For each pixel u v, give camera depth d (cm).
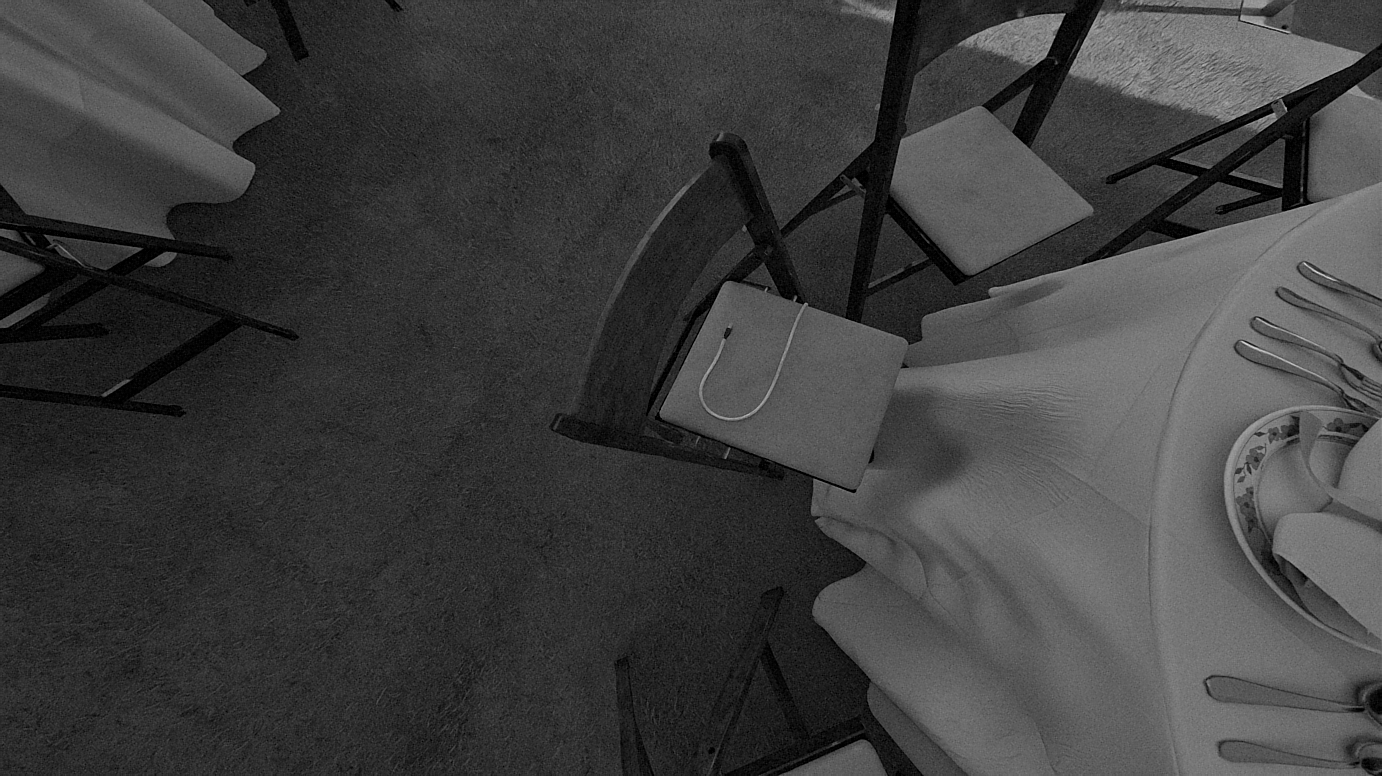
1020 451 58.5
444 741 93.4
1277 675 34.5
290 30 140.3
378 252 127.4
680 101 145.1
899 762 93.3
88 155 106.9
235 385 115.3
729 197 51.9
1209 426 40.2
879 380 71.0
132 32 107.4
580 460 110.8
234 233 128.6
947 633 68.4
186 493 107.3
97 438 110.9
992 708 55.3
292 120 140.9
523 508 107.3
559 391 116.0
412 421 113.2
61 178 105.1
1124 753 37.4
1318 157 86.4
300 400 114.4
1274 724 33.5
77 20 99.8
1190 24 158.7
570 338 120.4
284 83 145.3
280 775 91.3
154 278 124.0
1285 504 37.6
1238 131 144.5
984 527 54.9
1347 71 83.9
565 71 148.3
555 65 149.1
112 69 105.5
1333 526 35.0
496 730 94.0
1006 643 50.0
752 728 94.7
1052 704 44.5
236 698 95.1
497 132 138.0
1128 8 160.7
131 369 116.2
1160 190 136.4
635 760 65.6
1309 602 32.9
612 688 96.5
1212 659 34.7
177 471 108.6
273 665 97.0
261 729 93.6
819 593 102.5
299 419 112.9
